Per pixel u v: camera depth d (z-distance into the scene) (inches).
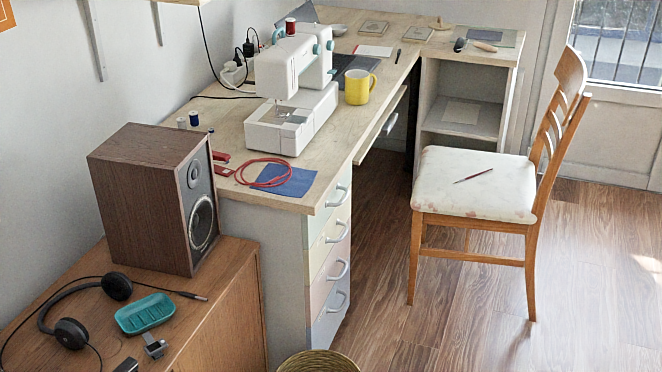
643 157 113.90
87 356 51.19
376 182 119.09
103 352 51.54
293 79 66.21
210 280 59.03
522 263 83.19
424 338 85.29
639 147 113.21
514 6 106.75
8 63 53.75
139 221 57.05
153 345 50.38
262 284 69.82
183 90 81.15
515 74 103.94
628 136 112.86
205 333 56.23
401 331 86.42
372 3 115.04
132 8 68.29
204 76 85.59
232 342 62.52
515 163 88.50
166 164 53.39
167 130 58.71
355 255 100.51
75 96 62.30
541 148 88.20
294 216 62.95
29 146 57.72
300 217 62.74
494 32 102.82
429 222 82.48
